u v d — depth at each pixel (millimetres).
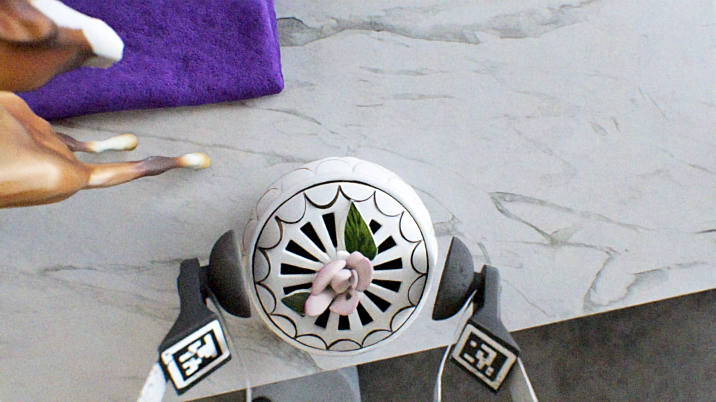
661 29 215
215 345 111
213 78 188
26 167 101
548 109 215
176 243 206
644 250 230
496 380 113
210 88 189
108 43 90
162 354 98
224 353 115
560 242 225
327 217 199
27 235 199
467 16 205
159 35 184
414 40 204
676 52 218
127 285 206
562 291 229
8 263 200
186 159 174
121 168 139
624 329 1076
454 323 225
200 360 108
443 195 215
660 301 1076
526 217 221
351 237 150
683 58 218
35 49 73
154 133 198
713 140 226
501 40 208
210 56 187
